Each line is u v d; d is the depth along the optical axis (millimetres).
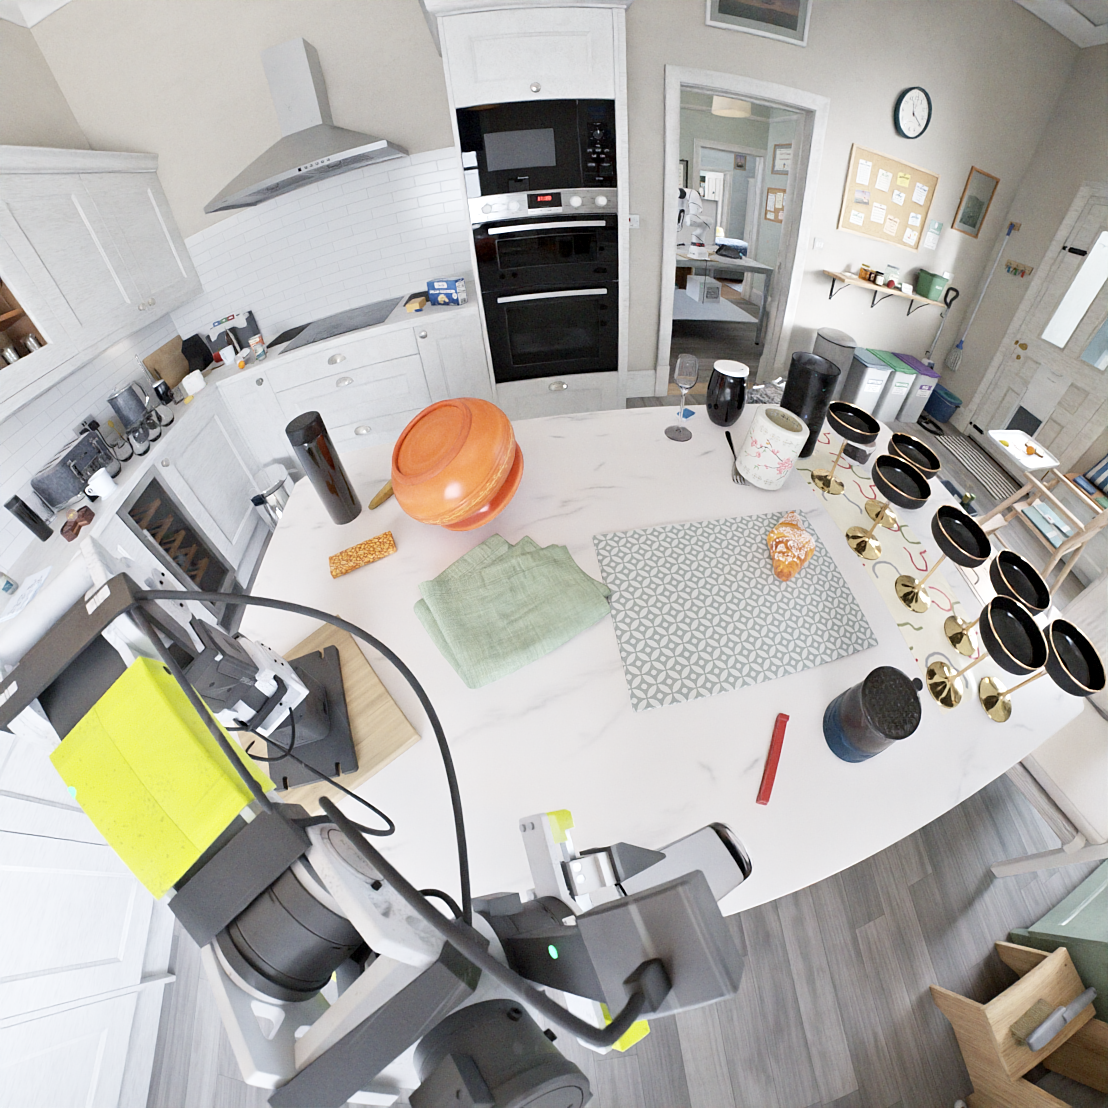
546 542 627
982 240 1527
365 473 786
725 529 611
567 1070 71
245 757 136
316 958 87
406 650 521
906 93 954
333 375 1664
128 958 521
